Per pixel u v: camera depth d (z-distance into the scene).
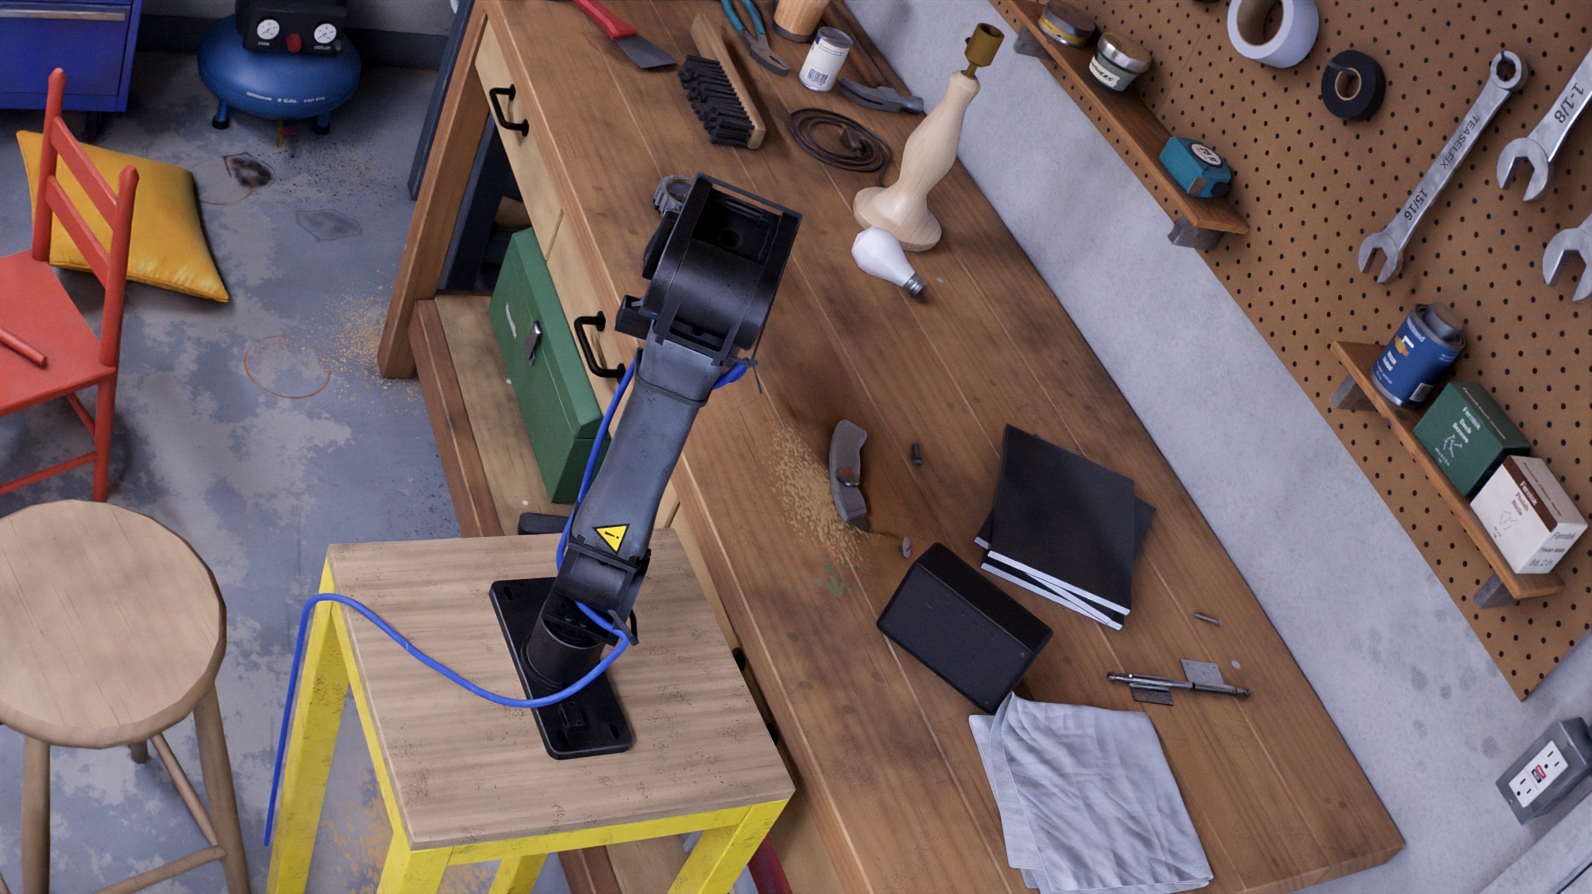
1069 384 1.934
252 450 2.541
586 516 1.194
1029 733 1.446
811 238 1.955
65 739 1.348
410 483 2.635
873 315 1.878
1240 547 1.794
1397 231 1.511
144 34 3.246
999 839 1.340
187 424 2.522
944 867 1.294
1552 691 1.389
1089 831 1.380
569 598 1.239
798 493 1.583
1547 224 1.372
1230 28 1.686
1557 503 1.315
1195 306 1.863
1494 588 1.360
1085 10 1.998
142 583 1.512
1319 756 1.588
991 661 1.422
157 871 1.637
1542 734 1.343
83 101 2.810
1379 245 1.529
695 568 1.643
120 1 2.684
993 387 1.862
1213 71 1.790
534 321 2.491
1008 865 1.321
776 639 1.421
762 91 2.207
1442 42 1.478
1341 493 1.654
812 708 1.375
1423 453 1.422
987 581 1.439
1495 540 1.353
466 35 2.384
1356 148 1.595
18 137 2.657
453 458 2.466
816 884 1.420
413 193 3.218
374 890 2.035
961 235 2.110
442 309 2.691
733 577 1.462
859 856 1.270
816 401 1.708
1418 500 1.528
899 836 1.302
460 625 1.294
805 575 1.498
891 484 1.651
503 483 2.437
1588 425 1.334
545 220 2.055
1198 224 1.706
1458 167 1.448
